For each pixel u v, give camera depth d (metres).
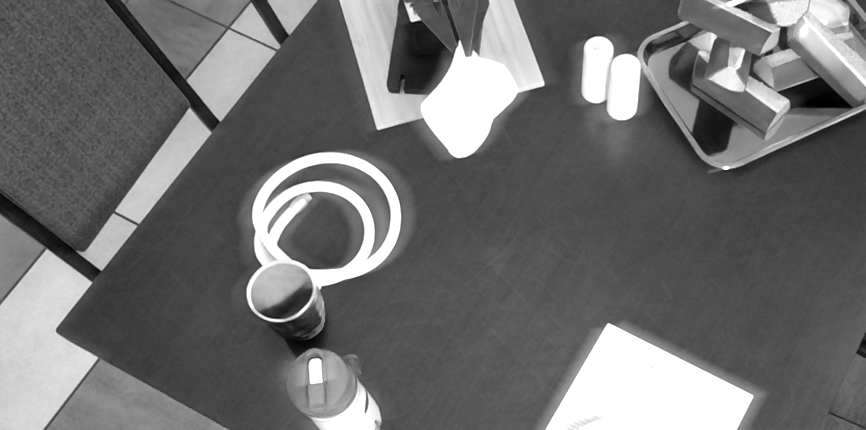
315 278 1.005
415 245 1.063
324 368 0.821
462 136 0.860
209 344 1.022
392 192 1.074
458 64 0.790
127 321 1.033
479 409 0.990
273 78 1.150
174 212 1.083
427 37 1.105
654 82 1.118
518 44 1.152
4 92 1.135
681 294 1.036
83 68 1.223
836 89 1.106
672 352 1.011
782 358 1.007
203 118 1.467
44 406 1.799
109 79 1.265
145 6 2.150
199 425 1.780
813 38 1.065
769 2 1.027
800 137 1.088
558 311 1.030
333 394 0.820
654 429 0.979
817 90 1.131
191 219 1.079
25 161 1.192
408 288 1.043
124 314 1.036
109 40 1.246
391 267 1.053
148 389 1.808
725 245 1.057
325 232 1.070
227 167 1.104
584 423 0.983
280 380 1.005
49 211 1.250
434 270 1.051
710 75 1.044
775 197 1.079
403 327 1.026
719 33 1.079
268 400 0.997
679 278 1.043
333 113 1.130
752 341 1.014
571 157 1.102
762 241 1.058
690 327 1.021
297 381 0.825
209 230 1.073
